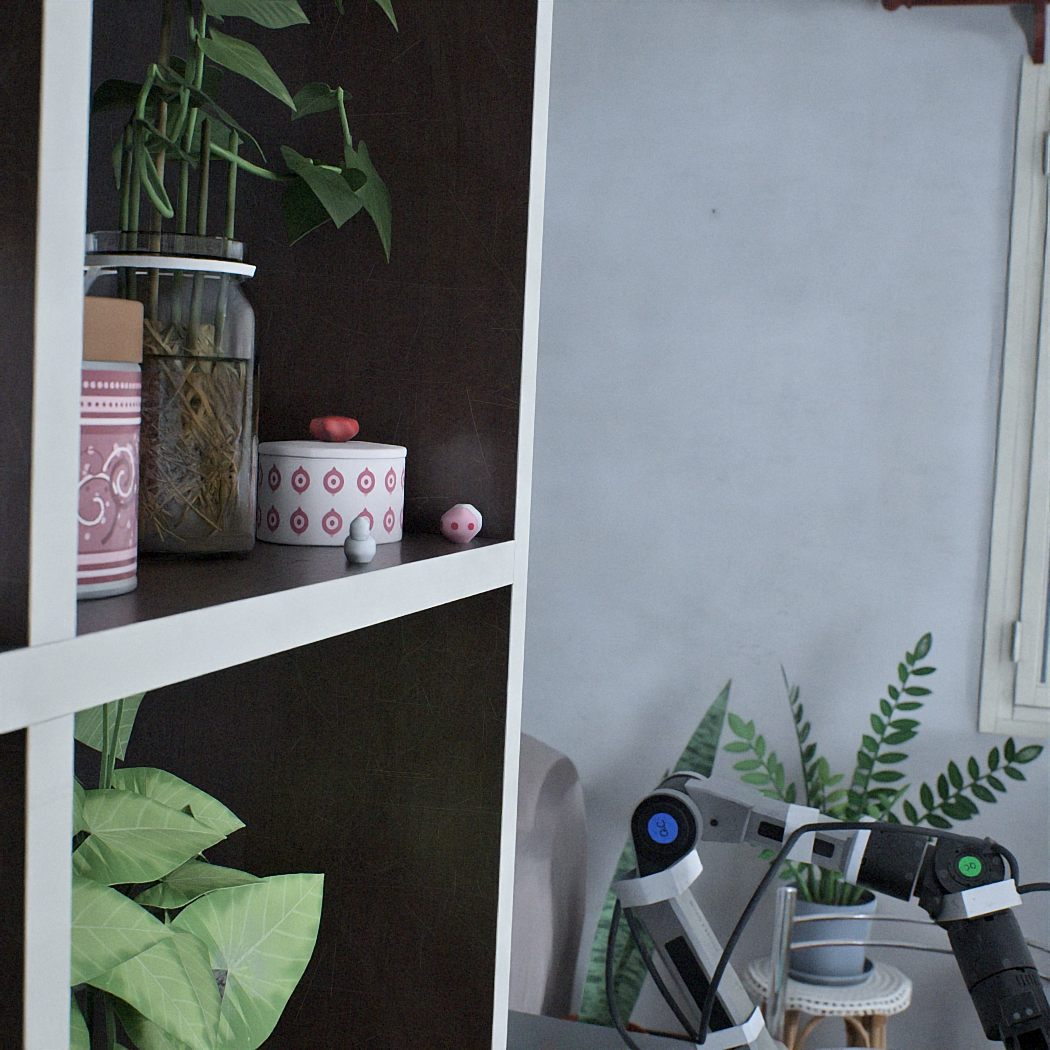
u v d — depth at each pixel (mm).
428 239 983
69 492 551
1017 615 3467
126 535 669
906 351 3514
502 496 979
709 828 1457
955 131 3452
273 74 811
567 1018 3562
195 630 635
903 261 3503
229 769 1048
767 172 3581
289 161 864
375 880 1021
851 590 3584
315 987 1040
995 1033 1343
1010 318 3431
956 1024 3574
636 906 1484
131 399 666
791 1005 3212
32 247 526
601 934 3452
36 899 548
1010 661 3477
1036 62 3373
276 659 1033
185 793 939
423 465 993
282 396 1019
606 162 3691
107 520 656
